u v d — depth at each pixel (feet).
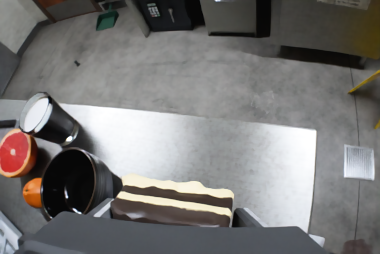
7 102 1.780
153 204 0.373
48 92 6.239
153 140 1.184
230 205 0.405
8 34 7.093
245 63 4.793
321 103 3.999
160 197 0.396
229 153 1.057
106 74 5.766
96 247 0.168
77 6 7.261
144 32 5.763
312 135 0.986
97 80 5.770
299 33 3.725
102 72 5.848
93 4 7.051
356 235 2.929
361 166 3.329
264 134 1.050
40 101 1.155
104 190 0.958
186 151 1.114
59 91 6.080
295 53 4.593
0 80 7.006
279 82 4.405
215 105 4.552
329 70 4.224
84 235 0.183
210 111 4.525
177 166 1.095
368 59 4.075
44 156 1.351
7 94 7.122
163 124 1.208
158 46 5.684
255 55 4.819
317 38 3.679
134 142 1.209
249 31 4.848
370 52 3.440
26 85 6.865
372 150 3.365
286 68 4.496
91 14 7.535
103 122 1.322
